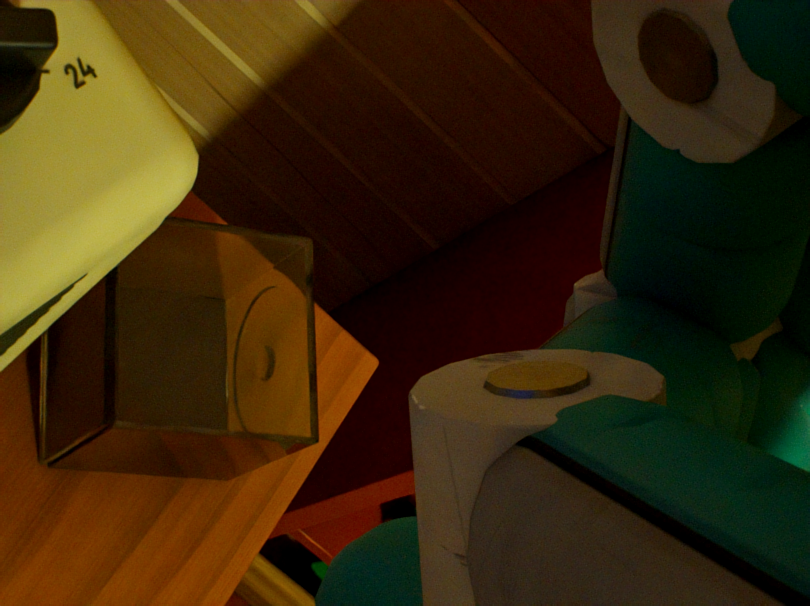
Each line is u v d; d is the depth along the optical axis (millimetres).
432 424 88
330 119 1190
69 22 290
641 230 110
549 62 1017
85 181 282
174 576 515
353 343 589
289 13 1114
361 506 967
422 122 1136
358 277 1350
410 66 1093
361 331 1248
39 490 496
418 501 94
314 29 1114
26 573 484
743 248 107
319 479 1030
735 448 75
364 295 1339
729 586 63
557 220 1022
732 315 112
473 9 1014
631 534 71
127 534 510
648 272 112
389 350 1130
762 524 66
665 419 80
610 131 1040
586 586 72
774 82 90
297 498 1040
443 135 1139
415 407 90
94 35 293
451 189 1182
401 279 1268
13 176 274
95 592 496
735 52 92
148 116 295
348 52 1115
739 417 118
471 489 87
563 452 80
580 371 93
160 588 510
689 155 101
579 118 1046
